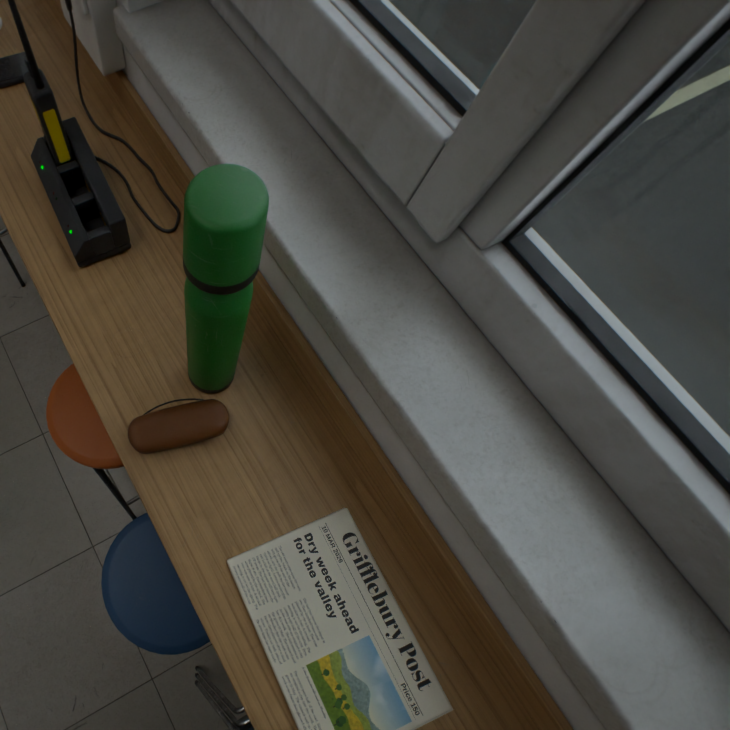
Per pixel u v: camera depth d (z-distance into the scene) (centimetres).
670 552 30.9
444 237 34.4
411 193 34.8
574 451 33.9
